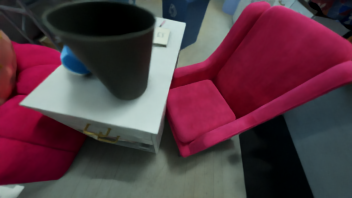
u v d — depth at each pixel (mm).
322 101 1110
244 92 797
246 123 677
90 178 929
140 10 362
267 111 625
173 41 784
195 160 1081
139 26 403
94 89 520
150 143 663
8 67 541
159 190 936
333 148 973
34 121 573
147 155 1060
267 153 1182
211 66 918
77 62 447
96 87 526
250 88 754
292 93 543
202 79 1029
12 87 615
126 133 555
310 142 1136
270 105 619
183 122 779
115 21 400
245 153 1158
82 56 301
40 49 723
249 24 699
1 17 1379
